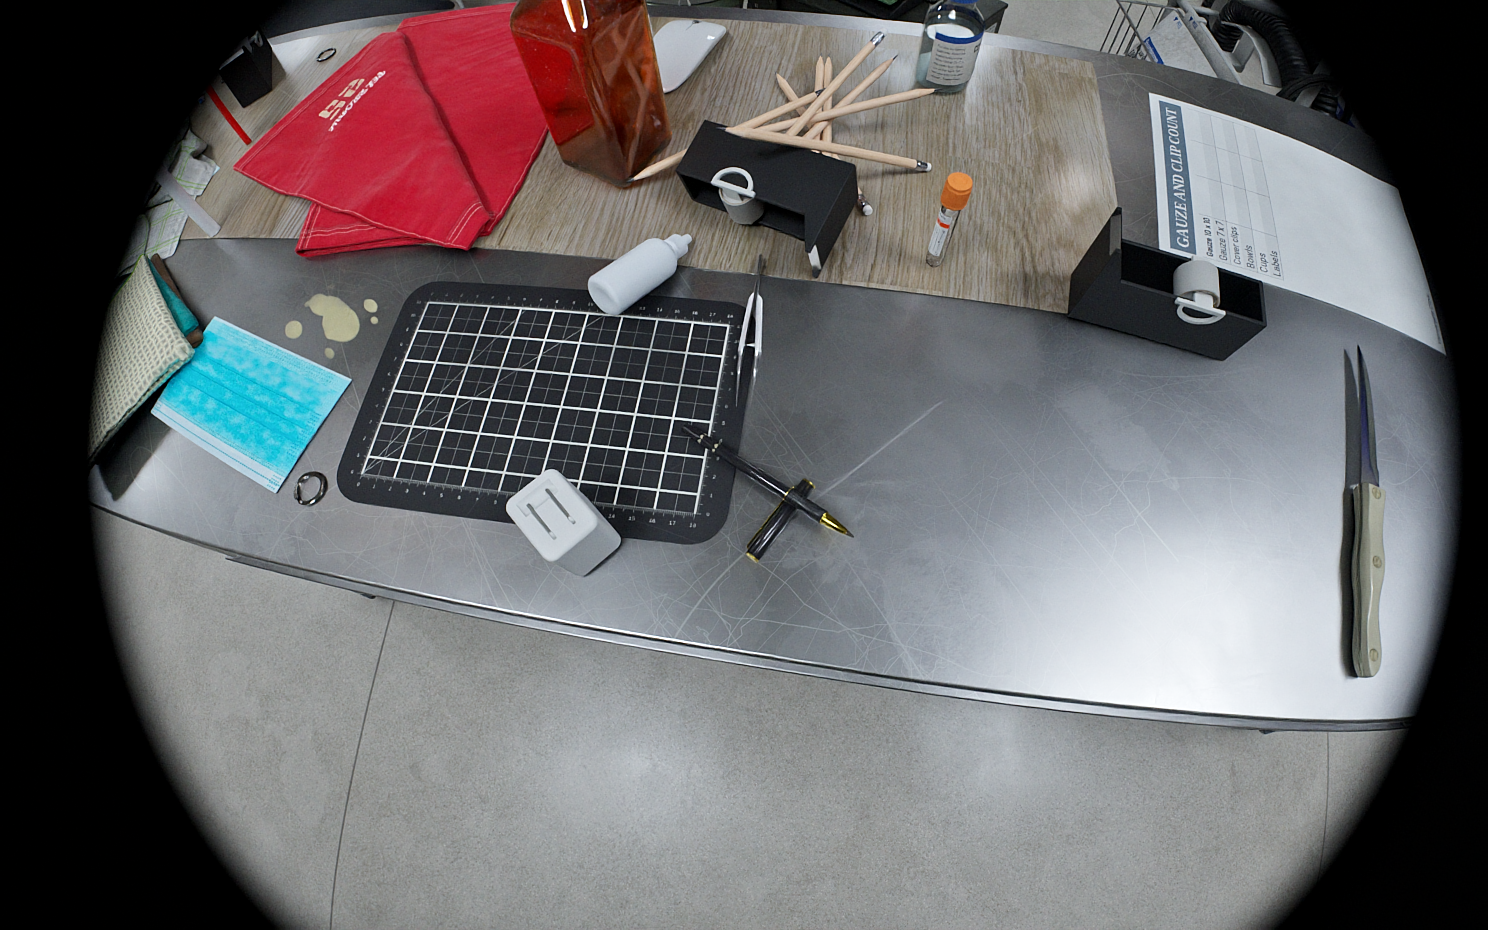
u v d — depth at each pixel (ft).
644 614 1.132
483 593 1.151
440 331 1.367
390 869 3.331
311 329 1.392
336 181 1.525
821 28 1.764
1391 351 1.325
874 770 3.544
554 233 1.471
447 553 1.181
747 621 1.125
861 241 1.442
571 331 1.357
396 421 1.283
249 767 3.529
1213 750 3.507
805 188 1.299
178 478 1.252
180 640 3.839
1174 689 1.060
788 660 1.100
